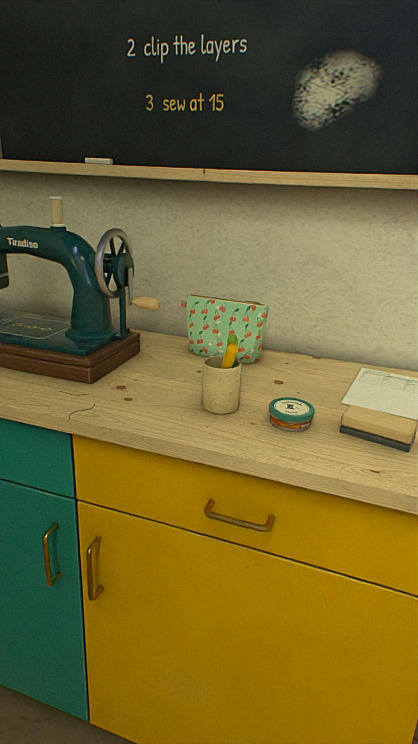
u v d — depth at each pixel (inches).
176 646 36.96
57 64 44.77
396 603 29.13
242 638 34.37
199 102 41.68
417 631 29.28
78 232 50.38
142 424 31.71
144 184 46.27
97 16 42.24
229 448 29.32
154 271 48.93
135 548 35.05
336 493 27.15
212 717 38.17
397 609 29.25
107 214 48.60
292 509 29.42
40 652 43.11
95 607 38.67
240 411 34.04
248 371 41.17
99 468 33.66
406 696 31.14
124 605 37.45
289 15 37.50
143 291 50.11
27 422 33.42
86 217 49.50
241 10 38.46
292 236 43.24
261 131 40.77
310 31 37.38
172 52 41.13
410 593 28.87
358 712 32.93
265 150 41.14
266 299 45.95
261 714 36.20
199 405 34.67
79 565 37.85
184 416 32.99
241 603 33.33
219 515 29.79
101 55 43.18
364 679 31.85
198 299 43.60
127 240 39.27
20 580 40.76
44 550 36.12
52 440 34.28
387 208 39.99
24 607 41.78
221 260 46.18
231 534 31.65
